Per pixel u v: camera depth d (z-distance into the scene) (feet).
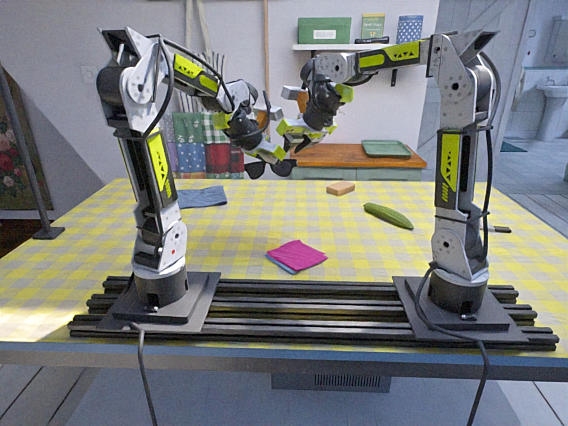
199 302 2.299
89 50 6.192
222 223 3.620
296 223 3.617
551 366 2.070
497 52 9.601
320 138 2.901
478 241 2.140
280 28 5.929
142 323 2.124
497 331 2.059
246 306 2.297
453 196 1.971
